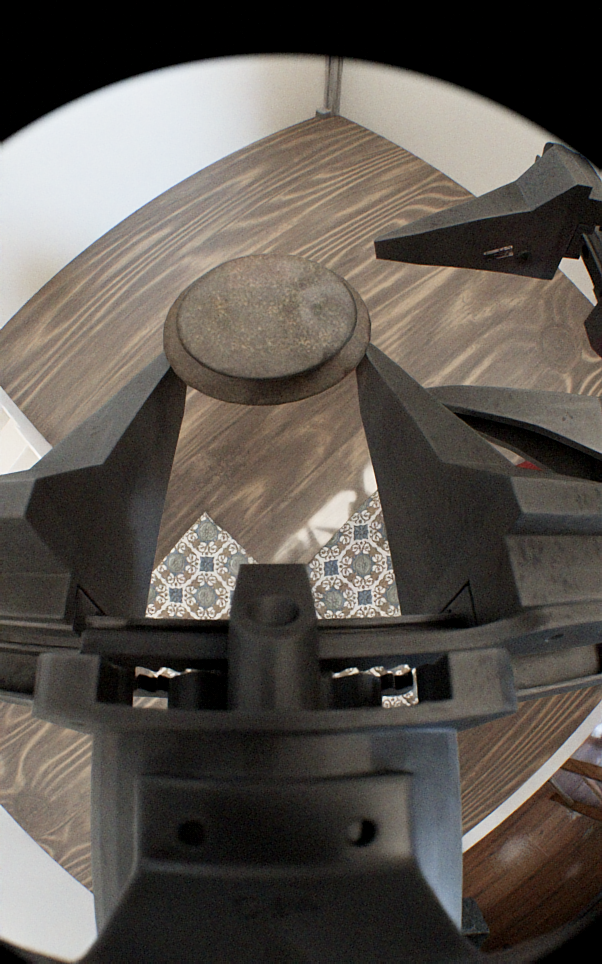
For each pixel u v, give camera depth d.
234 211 0.447
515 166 0.333
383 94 0.351
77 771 0.440
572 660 0.070
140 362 0.445
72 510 0.065
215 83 0.298
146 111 0.294
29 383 0.450
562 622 0.051
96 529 0.074
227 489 0.439
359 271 0.440
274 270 0.071
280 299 0.073
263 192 0.446
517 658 0.071
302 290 0.072
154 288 0.447
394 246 0.115
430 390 0.108
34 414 0.449
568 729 0.421
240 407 0.441
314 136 0.447
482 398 0.102
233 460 0.440
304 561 0.436
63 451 0.076
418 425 0.082
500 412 0.100
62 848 0.439
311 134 0.447
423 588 0.091
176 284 0.446
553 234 0.100
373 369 0.100
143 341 0.446
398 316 0.437
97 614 0.076
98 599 0.077
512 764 0.423
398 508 0.100
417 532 0.091
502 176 0.366
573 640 0.060
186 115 0.334
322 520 0.436
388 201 0.441
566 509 0.052
